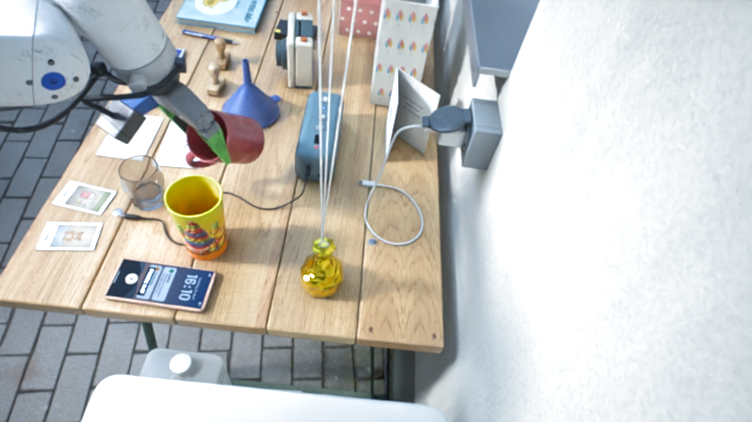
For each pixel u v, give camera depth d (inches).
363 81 43.39
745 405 9.10
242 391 26.46
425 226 34.06
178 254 30.35
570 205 17.29
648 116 13.27
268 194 34.16
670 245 11.75
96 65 21.25
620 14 15.38
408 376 47.01
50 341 55.44
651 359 11.94
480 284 27.03
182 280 28.84
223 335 58.32
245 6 47.37
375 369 57.98
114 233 30.76
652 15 13.63
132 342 56.50
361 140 38.66
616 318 13.64
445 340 33.67
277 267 30.66
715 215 10.43
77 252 29.59
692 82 11.65
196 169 34.78
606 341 14.00
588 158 16.38
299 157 33.29
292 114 39.59
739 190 9.86
